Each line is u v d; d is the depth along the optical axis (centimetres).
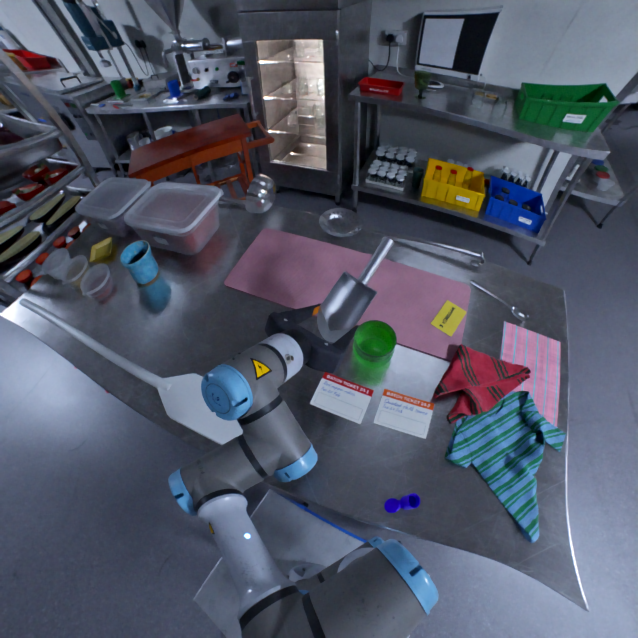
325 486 54.6
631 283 190.0
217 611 50.3
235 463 35.0
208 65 190.2
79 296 82.7
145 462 138.8
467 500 50.9
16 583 112.1
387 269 81.8
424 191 202.3
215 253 88.2
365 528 121.8
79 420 149.8
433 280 79.4
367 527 122.0
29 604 108.6
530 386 62.4
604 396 145.0
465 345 69.3
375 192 211.1
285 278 81.3
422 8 152.4
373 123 229.2
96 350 69.5
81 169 99.8
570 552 44.5
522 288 77.7
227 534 28.9
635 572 107.1
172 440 145.9
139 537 117.7
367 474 55.5
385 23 163.8
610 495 119.3
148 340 73.1
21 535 119.9
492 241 214.6
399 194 206.8
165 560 112.8
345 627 20.4
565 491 49.4
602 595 103.4
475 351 66.6
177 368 68.8
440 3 148.6
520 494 49.4
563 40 144.1
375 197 243.6
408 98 155.8
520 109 145.6
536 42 147.0
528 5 140.2
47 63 272.9
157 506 126.5
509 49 152.0
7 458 138.2
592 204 245.8
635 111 361.3
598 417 138.9
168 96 219.9
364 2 145.4
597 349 161.6
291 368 43.3
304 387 65.7
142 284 83.3
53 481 131.0
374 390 64.7
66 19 241.8
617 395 144.8
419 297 76.6
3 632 106.4
